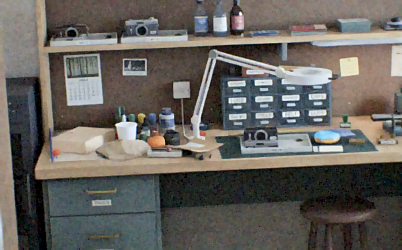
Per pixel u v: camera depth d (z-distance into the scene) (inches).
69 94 183.82
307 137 170.40
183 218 190.57
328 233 171.82
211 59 183.97
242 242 192.21
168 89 184.68
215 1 177.49
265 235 192.17
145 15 181.66
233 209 190.75
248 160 162.78
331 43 178.34
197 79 184.59
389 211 192.56
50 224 164.15
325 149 165.70
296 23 183.48
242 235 191.92
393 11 184.01
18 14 180.99
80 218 164.20
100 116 185.01
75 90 183.73
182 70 184.10
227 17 182.55
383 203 192.17
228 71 184.61
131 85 184.14
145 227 165.13
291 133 176.59
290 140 171.48
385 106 187.61
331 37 176.60
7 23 181.21
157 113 185.48
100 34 181.44
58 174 161.51
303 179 188.24
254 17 182.83
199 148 168.81
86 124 185.17
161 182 186.84
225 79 179.11
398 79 186.69
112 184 163.33
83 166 161.73
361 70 185.95
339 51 184.99
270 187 188.21
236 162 162.74
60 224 164.23
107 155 165.68
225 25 177.97
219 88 185.17
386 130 176.10
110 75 183.55
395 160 164.16
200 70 184.28
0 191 106.23
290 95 180.02
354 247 193.67
